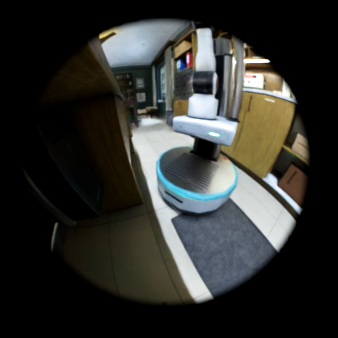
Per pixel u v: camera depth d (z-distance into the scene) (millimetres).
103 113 305
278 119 442
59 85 60
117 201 589
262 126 602
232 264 306
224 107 485
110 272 298
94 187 355
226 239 442
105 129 341
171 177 575
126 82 3871
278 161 732
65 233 412
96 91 179
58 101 122
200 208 503
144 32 1239
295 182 394
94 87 139
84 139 324
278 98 372
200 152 760
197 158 740
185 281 283
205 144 697
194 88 364
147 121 3369
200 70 320
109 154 404
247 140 792
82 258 317
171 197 567
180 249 438
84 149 344
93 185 351
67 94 110
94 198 328
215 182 523
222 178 546
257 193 690
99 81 113
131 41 1583
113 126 348
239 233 452
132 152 1346
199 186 507
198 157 751
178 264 367
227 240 436
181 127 439
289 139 552
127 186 548
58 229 364
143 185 868
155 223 580
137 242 473
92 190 331
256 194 684
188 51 1076
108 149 390
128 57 2652
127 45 1764
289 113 331
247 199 661
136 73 3773
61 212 233
